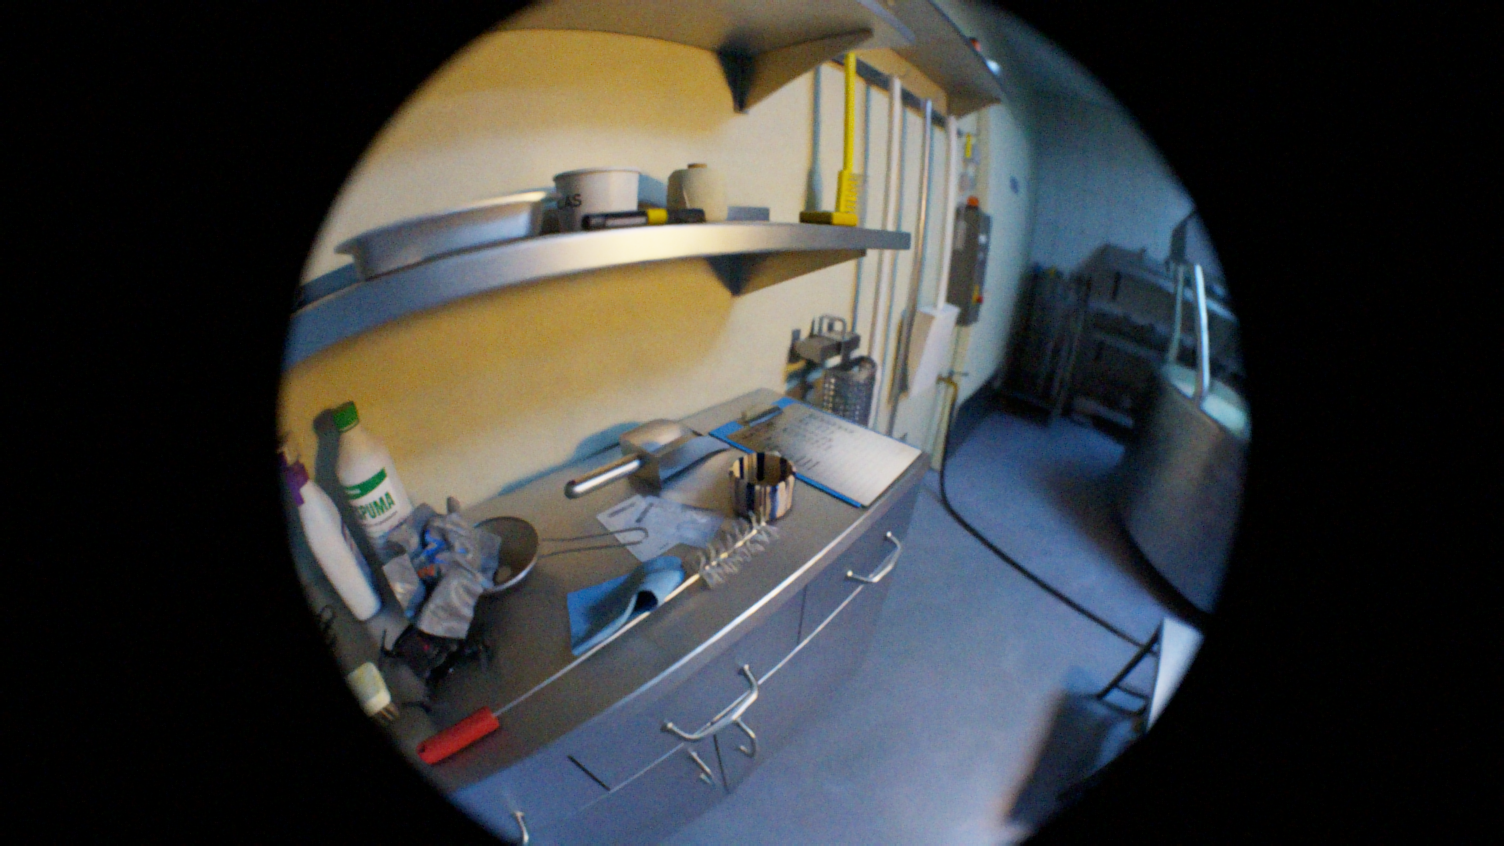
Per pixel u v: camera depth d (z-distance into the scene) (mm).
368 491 334
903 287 1362
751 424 803
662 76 517
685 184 521
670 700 392
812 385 1151
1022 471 2294
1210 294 1792
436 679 294
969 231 1501
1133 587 1372
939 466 2265
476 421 534
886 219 995
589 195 407
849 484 646
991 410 3071
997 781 793
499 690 309
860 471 678
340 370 344
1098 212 2417
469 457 541
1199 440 1088
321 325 144
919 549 1746
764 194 782
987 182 1535
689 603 443
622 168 408
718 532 550
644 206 612
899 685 1168
